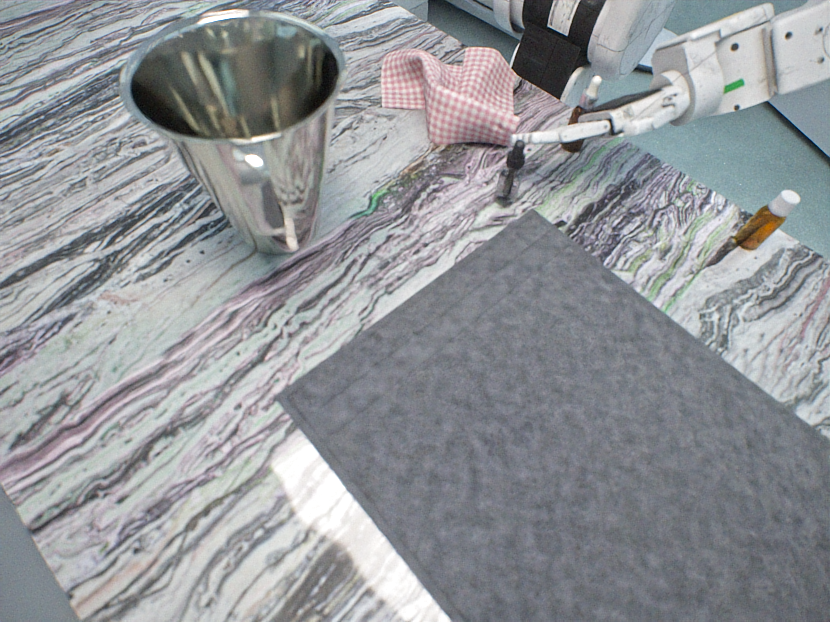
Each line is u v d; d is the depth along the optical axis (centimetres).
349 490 40.2
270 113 49.4
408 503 39.9
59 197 55.4
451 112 59.9
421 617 36.2
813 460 43.5
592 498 40.9
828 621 37.0
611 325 49.8
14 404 42.9
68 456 40.8
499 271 52.6
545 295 51.3
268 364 46.1
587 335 49.1
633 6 60.3
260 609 35.9
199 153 36.3
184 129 44.5
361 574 37.5
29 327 46.8
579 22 66.9
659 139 178.0
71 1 76.3
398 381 45.4
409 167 60.8
